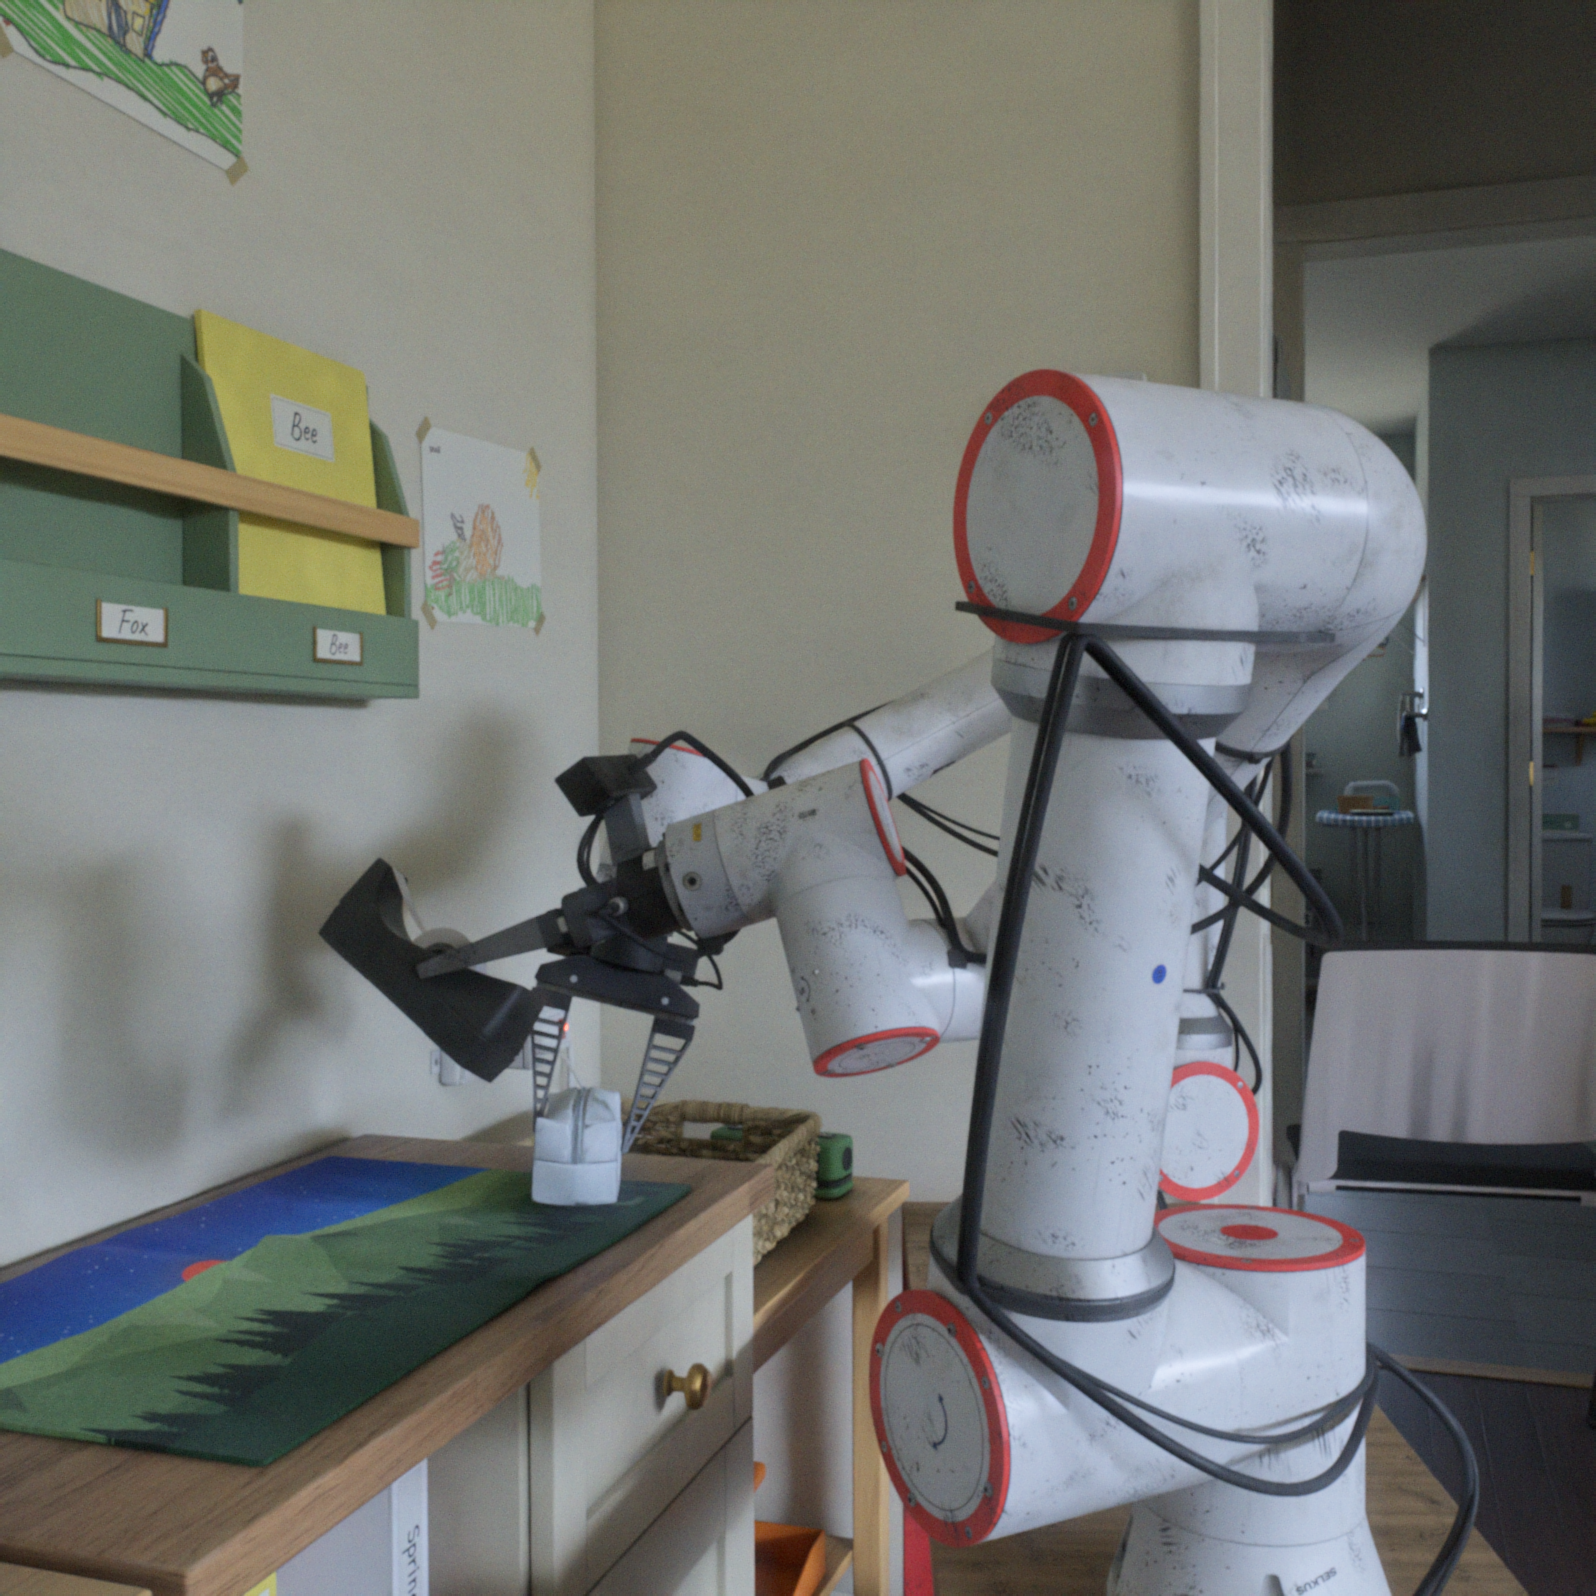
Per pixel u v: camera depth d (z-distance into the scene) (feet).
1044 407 2.353
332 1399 3.035
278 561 4.753
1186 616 2.325
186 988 4.547
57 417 4.053
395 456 5.529
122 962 4.312
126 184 4.321
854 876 3.410
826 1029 3.313
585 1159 4.165
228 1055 4.717
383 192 5.458
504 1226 4.151
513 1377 3.346
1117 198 6.300
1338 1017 8.228
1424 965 7.951
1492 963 7.861
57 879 4.096
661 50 6.863
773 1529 6.301
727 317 6.794
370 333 5.388
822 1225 5.877
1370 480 2.450
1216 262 6.131
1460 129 9.826
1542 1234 12.974
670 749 4.318
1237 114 6.111
